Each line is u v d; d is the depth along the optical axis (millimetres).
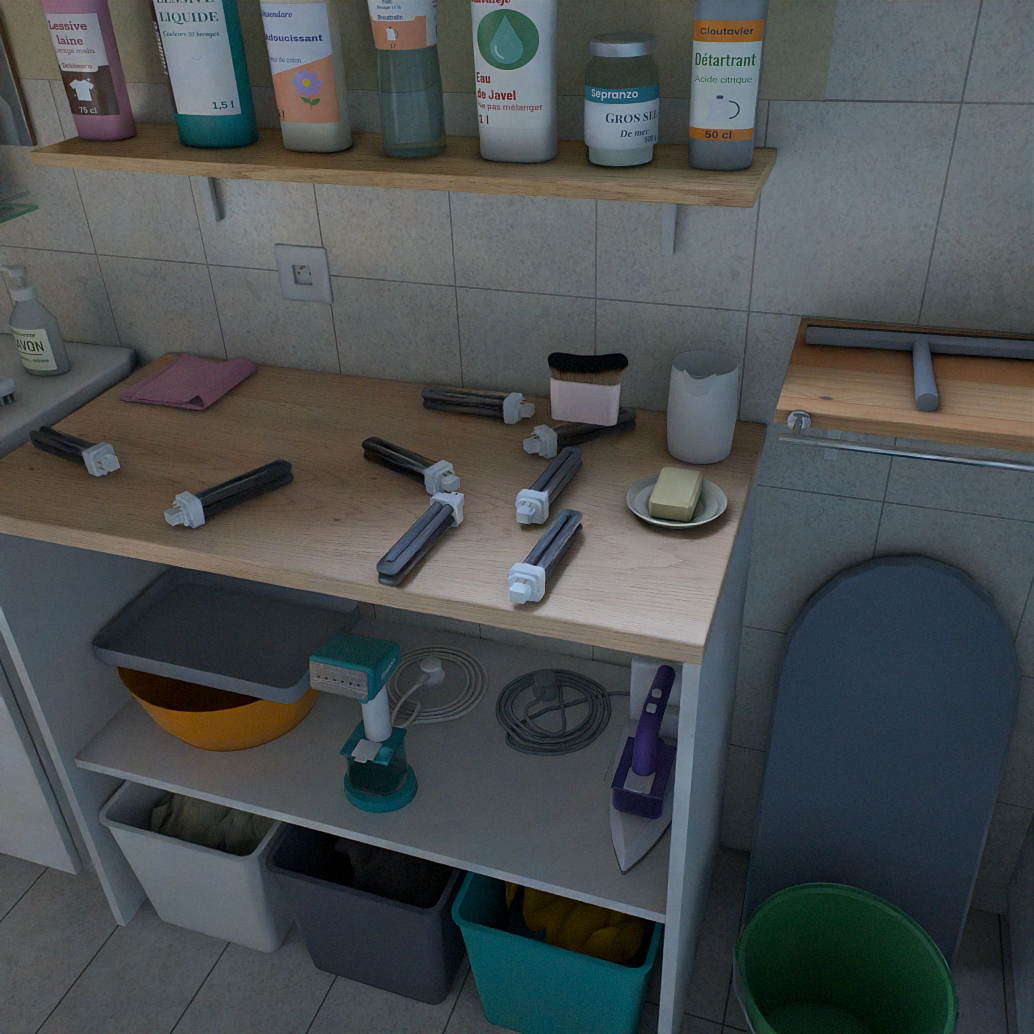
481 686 1605
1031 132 1069
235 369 1485
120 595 1559
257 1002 1578
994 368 1101
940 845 1476
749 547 1415
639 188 1041
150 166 1221
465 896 1416
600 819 1379
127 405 1449
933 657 1369
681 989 1408
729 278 1255
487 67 1089
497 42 1071
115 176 1474
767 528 1425
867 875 1537
